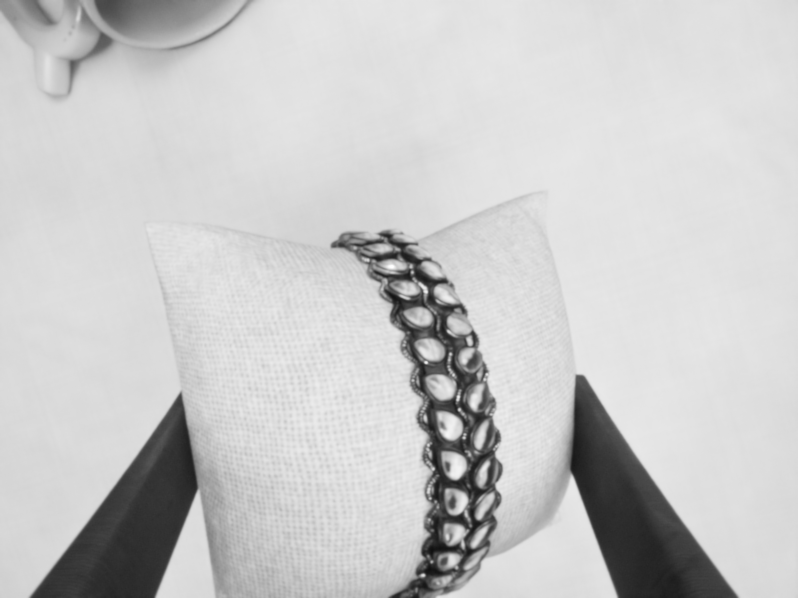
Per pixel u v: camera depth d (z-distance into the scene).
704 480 0.231
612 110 0.223
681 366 0.228
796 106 0.218
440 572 0.077
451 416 0.071
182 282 0.077
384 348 0.073
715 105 0.220
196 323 0.076
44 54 0.221
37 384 0.248
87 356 0.246
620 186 0.225
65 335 0.246
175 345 0.081
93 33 0.216
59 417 0.249
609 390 0.231
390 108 0.229
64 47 0.216
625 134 0.223
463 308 0.081
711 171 0.222
